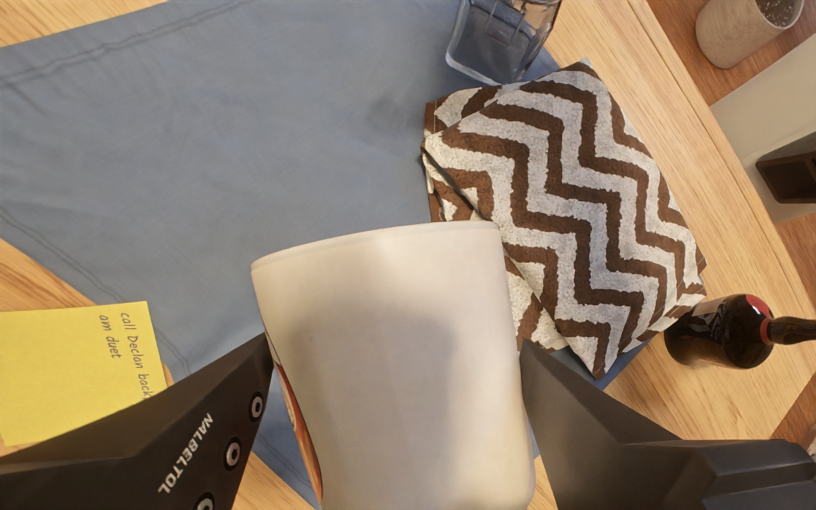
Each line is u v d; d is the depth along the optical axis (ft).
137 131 0.722
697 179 1.231
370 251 0.284
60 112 0.687
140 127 0.723
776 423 1.432
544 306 0.993
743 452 0.214
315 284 0.286
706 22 4.075
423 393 0.319
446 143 0.846
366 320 0.294
